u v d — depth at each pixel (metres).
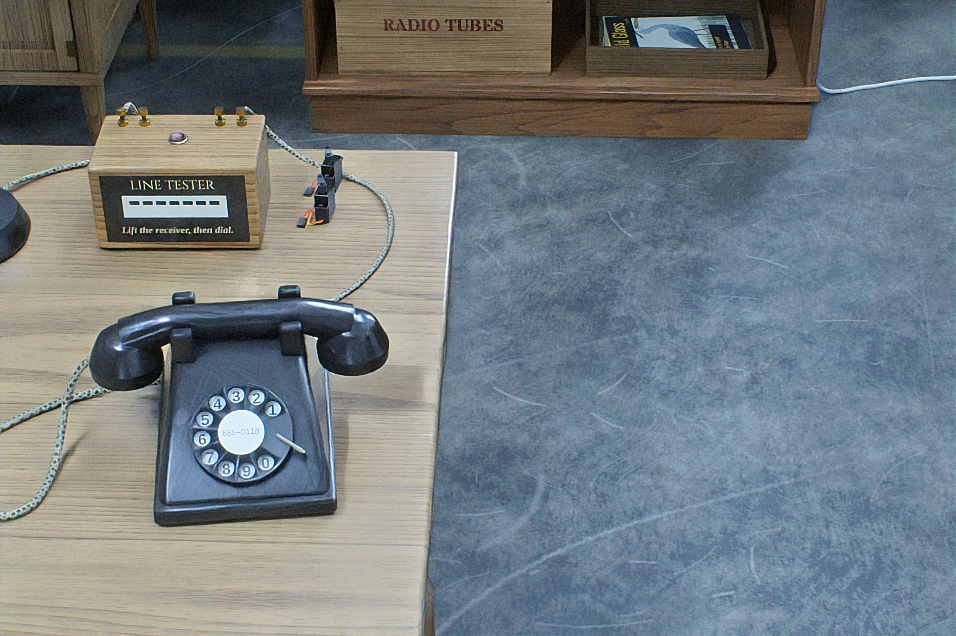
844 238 3.066
